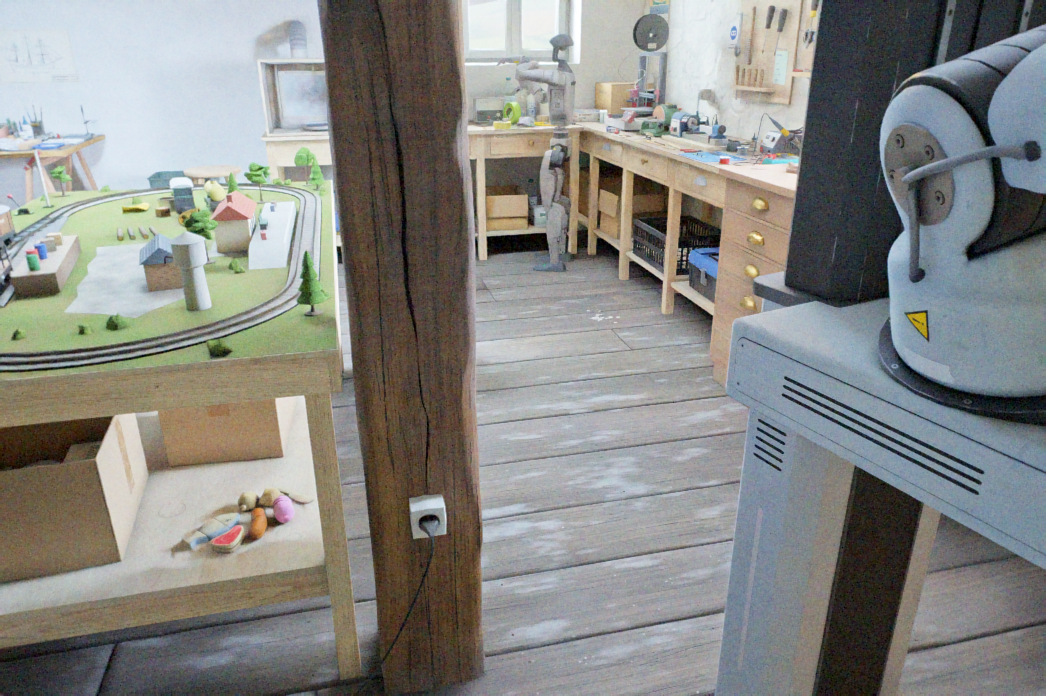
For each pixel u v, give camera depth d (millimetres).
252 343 1313
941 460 520
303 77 4361
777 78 3564
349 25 1085
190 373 1241
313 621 1765
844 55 676
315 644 1697
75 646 1695
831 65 690
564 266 4465
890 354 572
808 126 725
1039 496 464
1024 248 466
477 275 4413
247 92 4614
